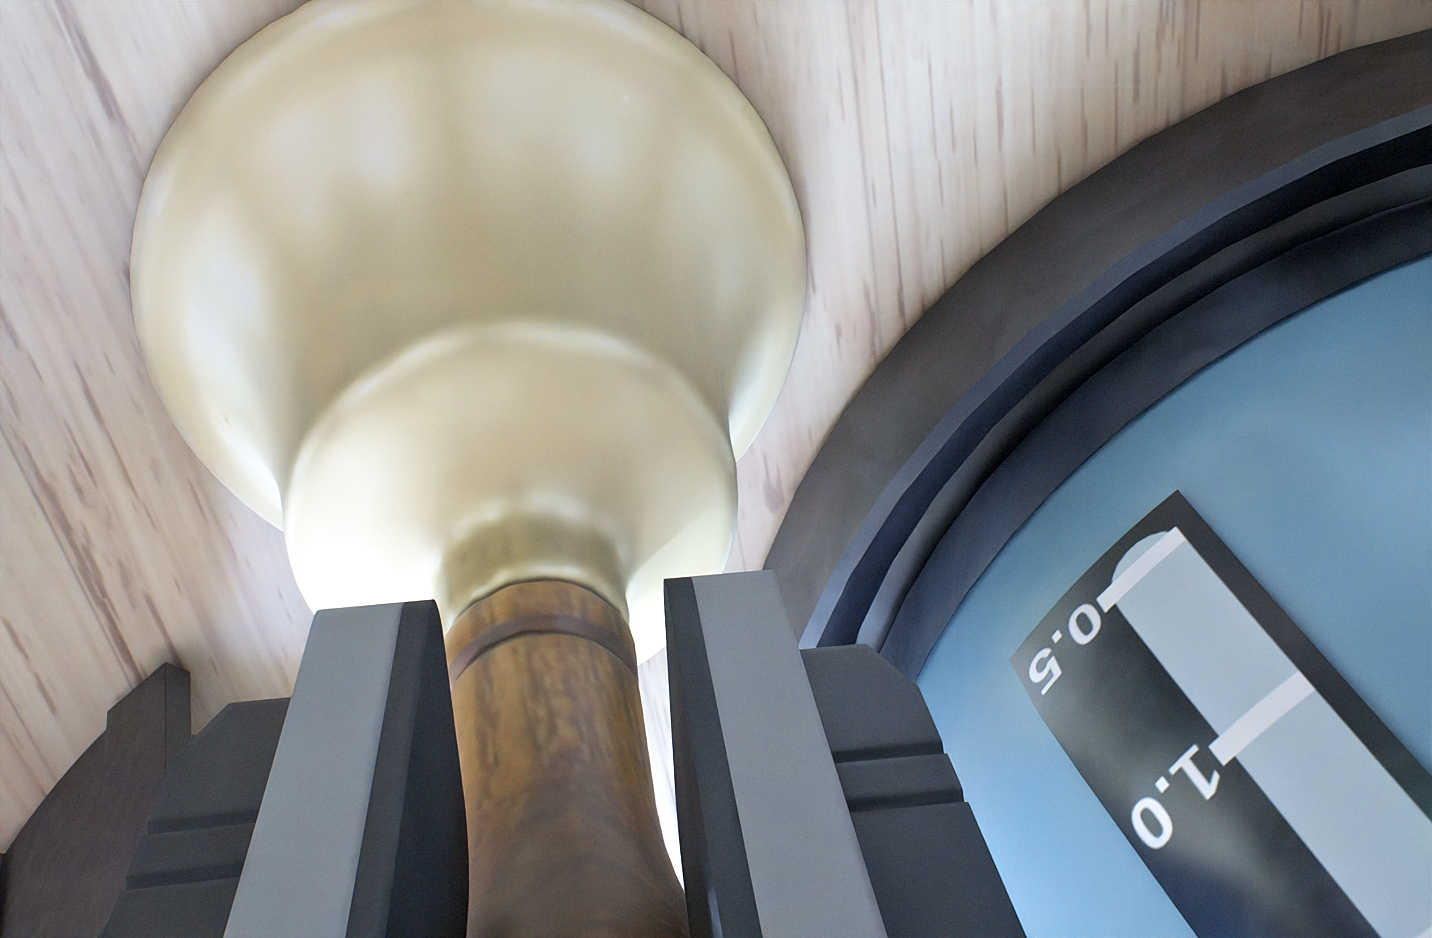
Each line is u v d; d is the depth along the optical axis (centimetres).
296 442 13.9
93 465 19.0
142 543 19.7
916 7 17.8
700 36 17.5
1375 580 14.4
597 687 11.5
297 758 7.3
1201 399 17.2
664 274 15.4
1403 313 16.5
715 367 15.5
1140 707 15.4
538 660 11.6
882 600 20.6
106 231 17.4
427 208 14.9
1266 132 17.9
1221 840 14.3
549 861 9.8
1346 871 13.3
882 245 19.3
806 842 6.6
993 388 18.1
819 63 17.9
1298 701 14.2
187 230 16.6
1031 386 18.9
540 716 11.1
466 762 11.2
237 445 17.5
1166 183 18.1
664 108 16.8
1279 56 19.0
